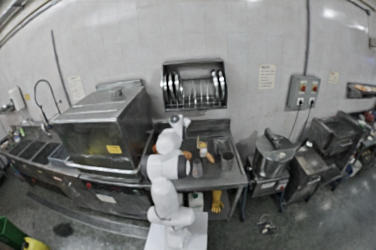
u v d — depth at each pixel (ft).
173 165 1.875
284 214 4.231
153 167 1.891
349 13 2.639
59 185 4.240
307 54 3.765
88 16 3.667
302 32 3.522
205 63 4.343
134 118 3.508
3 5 2.672
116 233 4.270
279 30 3.632
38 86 4.889
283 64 4.127
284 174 4.053
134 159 3.312
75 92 4.964
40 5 3.121
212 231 4.321
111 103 3.357
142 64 4.438
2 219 2.114
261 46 3.949
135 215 4.468
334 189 4.072
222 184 3.270
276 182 4.048
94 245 3.633
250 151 5.868
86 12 3.595
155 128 5.523
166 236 2.476
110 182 3.542
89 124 2.719
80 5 3.455
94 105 3.373
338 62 3.723
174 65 4.420
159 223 2.072
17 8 3.009
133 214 4.435
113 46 4.174
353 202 3.101
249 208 4.919
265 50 3.992
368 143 2.917
